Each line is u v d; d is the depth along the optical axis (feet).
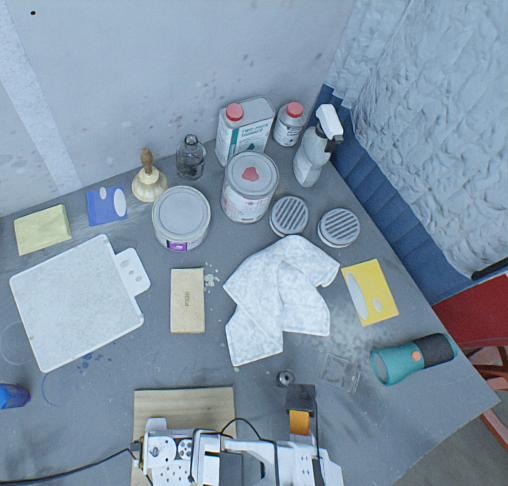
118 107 2.553
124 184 3.083
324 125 2.619
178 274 2.614
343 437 2.128
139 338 2.443
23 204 2.903
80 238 2.820
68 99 2.315
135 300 2.583
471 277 2.210
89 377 2.285
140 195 2.996
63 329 2.437
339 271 2.729
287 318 2.514
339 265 2.755
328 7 2.712
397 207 2.831
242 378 2.314
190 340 2.446
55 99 2.272
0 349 2.343
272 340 2.331
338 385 2.279
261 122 2.857
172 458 1.836
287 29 2.699
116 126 2.689
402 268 2.740
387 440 2.135
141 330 2.473
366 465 2.078
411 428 2.172
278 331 2.349
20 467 2.036
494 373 4.048
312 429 2.144
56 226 2.820
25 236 2.767
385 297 2.603
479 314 2.785
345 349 2.416
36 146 2.496
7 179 2.615
